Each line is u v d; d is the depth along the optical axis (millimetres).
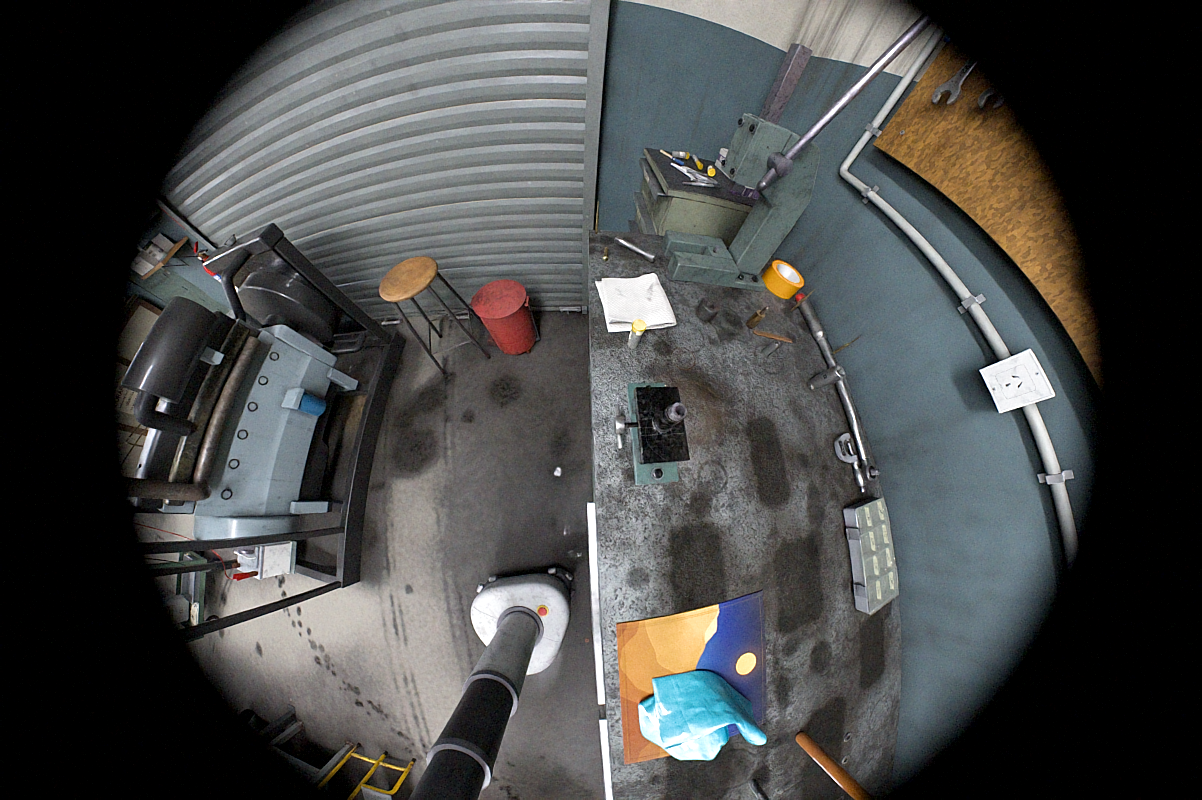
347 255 885
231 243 365
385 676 599
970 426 205
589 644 830
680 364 417
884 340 366
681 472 340
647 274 483
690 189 505
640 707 195
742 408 395
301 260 584
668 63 444
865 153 299
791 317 516
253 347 479
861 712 166
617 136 681
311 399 723
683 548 296
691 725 154
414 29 245
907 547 280
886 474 355
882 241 331
